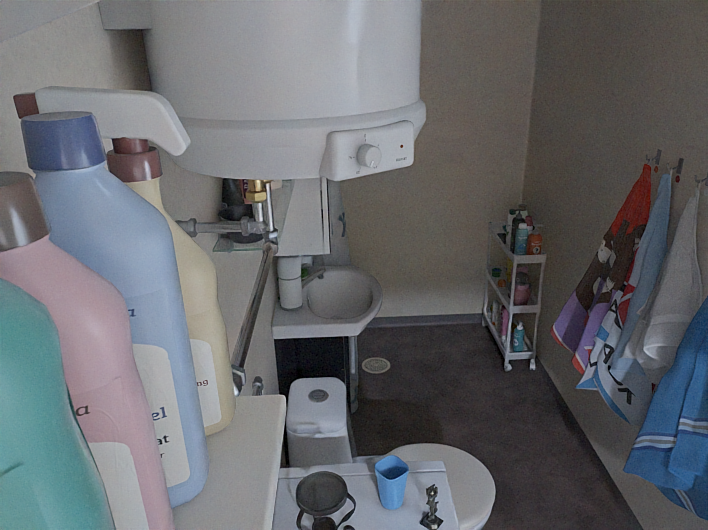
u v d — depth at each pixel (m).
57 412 0.182
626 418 2.115
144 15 0.609
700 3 1.664
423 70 3.037
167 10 0.584
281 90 0.584
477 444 2.629
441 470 1.329
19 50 0.451
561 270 2.779
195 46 0.582
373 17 0.592
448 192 3.317
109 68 0.627
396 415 2.838
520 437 2.667
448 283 3.558
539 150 3.023
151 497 0.285
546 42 2.872
